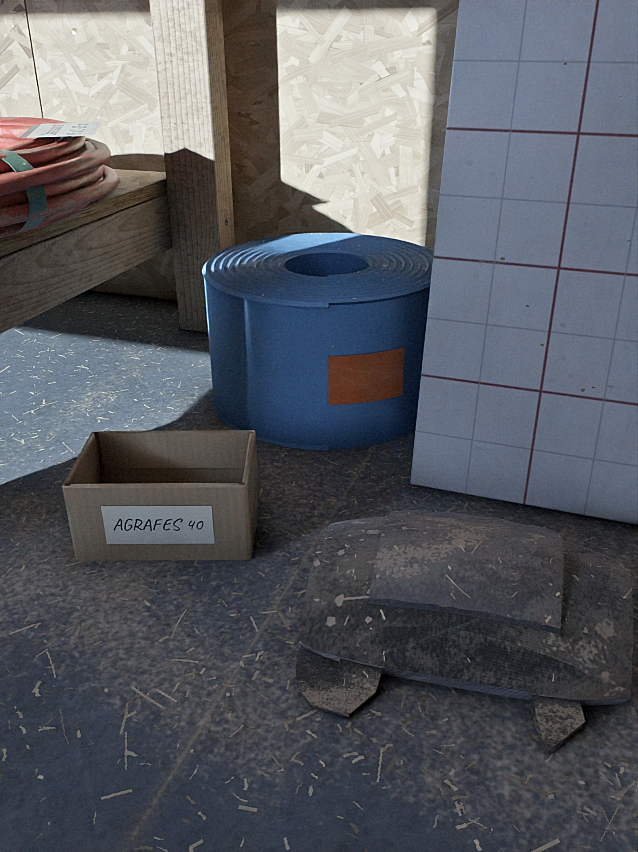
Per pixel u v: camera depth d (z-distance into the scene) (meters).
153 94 1.039
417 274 0.785
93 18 1.022
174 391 0.900
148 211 0.961
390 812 0.423
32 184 0.701
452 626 0.496
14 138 0.910
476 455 0.680
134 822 0.419
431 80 0.913
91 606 0.574
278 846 0.407
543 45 0.584
